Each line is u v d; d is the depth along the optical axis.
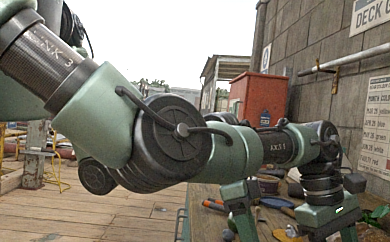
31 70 0.302
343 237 0.589
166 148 0.328
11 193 3.660
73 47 0.704
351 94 1.413
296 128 0.502
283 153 0.480
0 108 0.427
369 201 1.096
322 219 0.529
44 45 0.305
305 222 0.542
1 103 0.428
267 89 2.036
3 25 0.286
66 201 3.610
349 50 1.478
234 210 0.606
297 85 2.134
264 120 2.022
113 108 0.311
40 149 3.795
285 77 2.025
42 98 0.319
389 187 1.088
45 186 4.094
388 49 1.074
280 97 2.040
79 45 0.723
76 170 5.164
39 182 3.998
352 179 0.487
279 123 0.507
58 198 3.679
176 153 0.333
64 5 0.650
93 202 3.684
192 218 0.912
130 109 0.318
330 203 0.538
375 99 1.221
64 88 0.305
